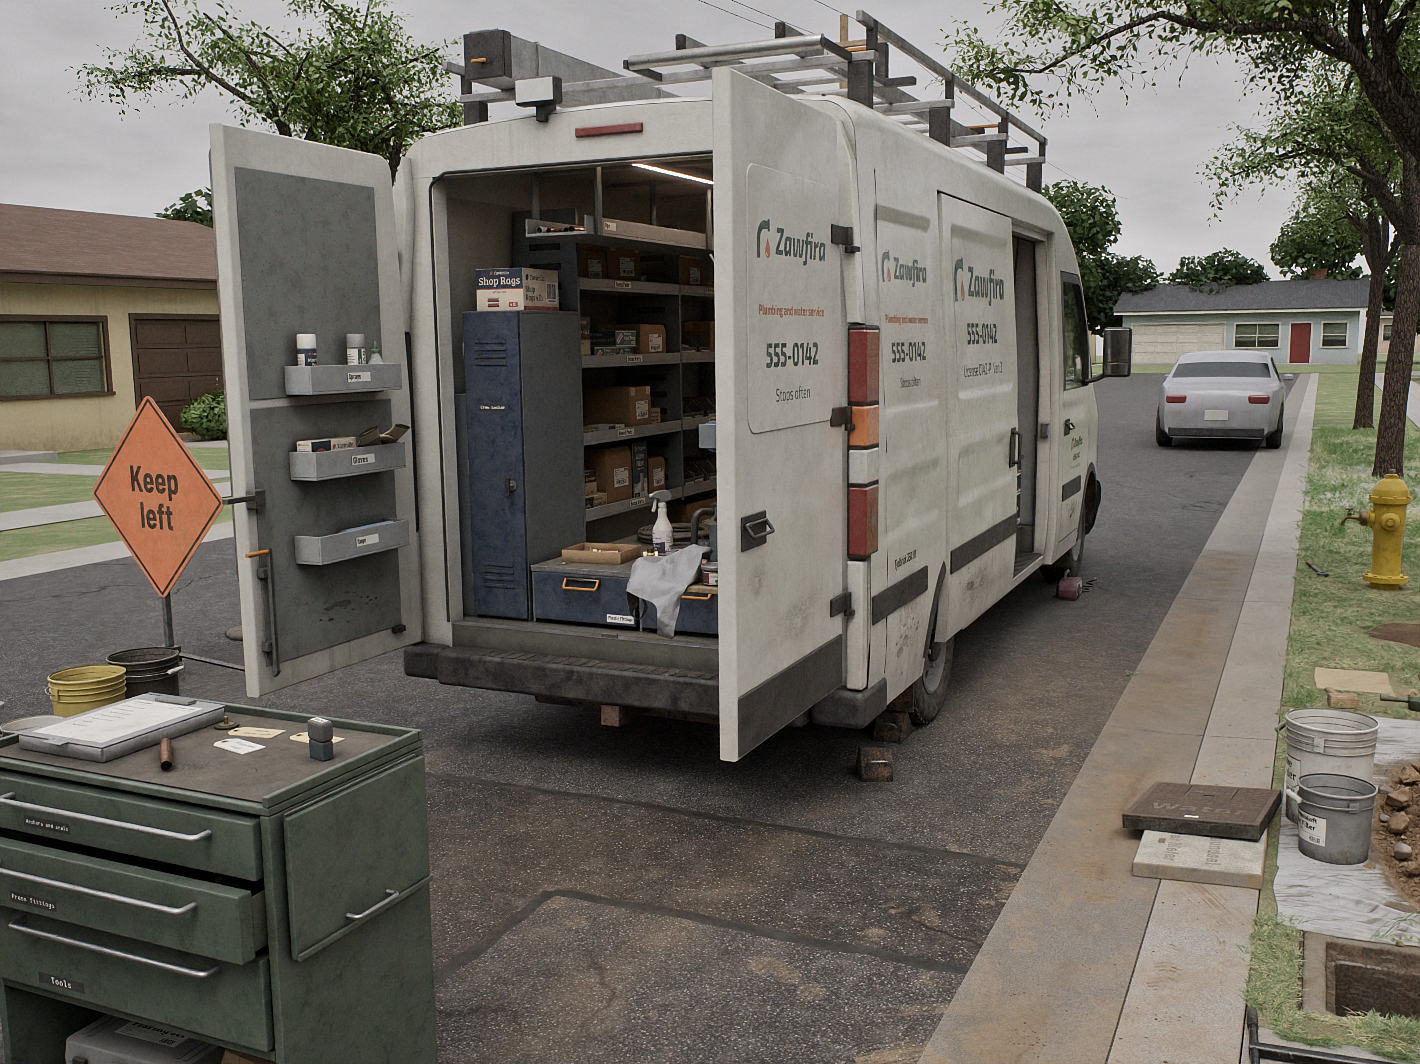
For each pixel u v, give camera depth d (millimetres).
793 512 4112
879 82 5169
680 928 3861
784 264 3926
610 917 3941
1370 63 6583
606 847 4487
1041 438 7889
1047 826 4625
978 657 7072
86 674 5616
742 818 4742
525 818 4770
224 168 4307
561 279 5705
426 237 5225
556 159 4930
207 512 6513
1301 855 4322
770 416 3887
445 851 4470
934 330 5323
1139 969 3568
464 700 6357
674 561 4047
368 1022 2623
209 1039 2485
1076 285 8479
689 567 3993
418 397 5349
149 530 6767
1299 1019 3278
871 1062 3133
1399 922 3560
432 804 4928
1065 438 8062
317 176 4701
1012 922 3873
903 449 4935
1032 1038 3237
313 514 4765
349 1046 2573
